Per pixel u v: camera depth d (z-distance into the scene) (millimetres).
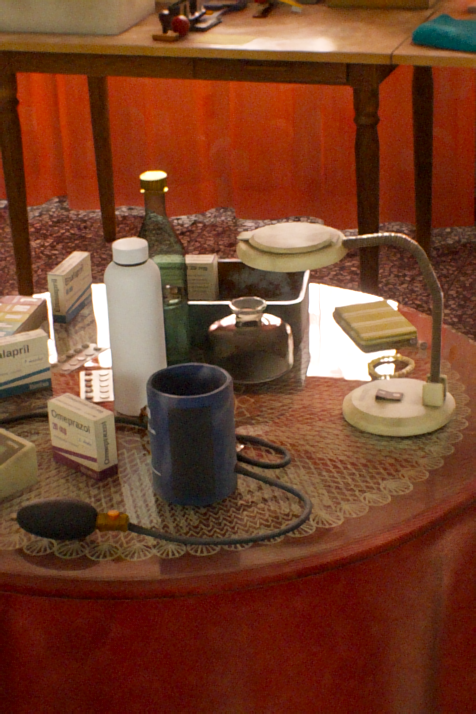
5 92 4357
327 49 3959
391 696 1946
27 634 1874
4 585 1873
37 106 5221
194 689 1883
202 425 1947
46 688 1890
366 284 4245
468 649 2079
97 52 4130
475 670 2092
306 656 1897
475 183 5074
